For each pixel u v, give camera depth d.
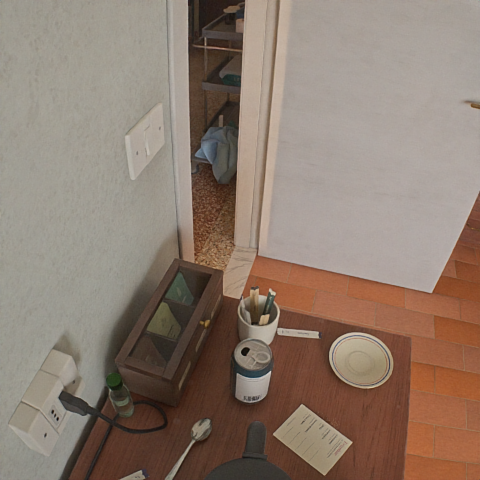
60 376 0.488
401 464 0.610
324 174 1.826
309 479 0.594
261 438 0.481
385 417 0.673
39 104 0.393
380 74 1.472
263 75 1.653
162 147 0.742
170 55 0.659
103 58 0.485
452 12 1.240
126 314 0.742
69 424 0.590
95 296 0.613
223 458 0.615
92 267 0.587
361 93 1.543
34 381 0.476
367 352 0.763
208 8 4.777
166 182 0.800
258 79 1.657
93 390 0.659
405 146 1.635
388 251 2.006
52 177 0.449
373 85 1.508
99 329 0.646
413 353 1.846
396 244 1.966
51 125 0.423
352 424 0.664
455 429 1.566
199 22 4.916
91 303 0.604
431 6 1.250
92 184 0.540
